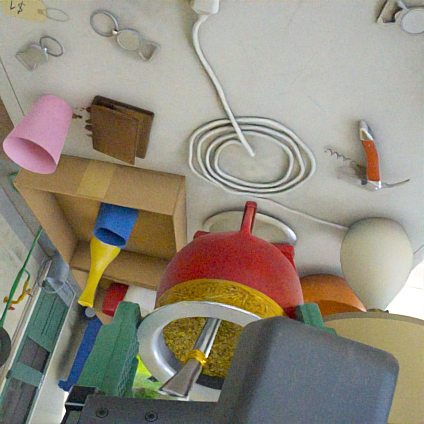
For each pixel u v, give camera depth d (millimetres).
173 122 558
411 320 480
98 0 420
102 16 437
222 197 684
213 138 565
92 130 584
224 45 432
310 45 404
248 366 59
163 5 408
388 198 575
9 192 2664
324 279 798
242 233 239
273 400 55
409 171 517
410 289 2431
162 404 139
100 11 428
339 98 451
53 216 832
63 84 546
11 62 532
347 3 354
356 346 59
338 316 525
